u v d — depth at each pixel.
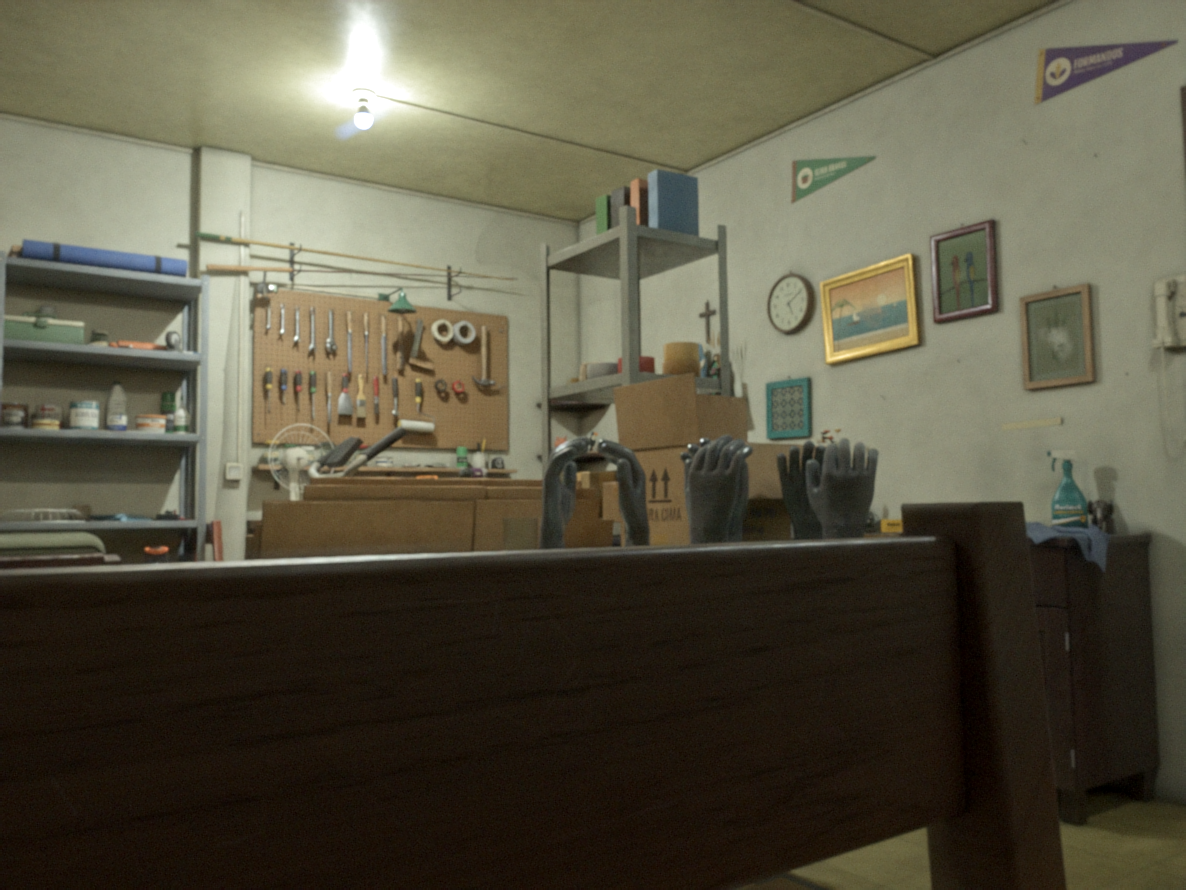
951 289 3.602
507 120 4.233
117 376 4.270
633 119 4.240
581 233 5.690
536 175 4.920
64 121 4.181
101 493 4.203
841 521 1.731
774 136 4.395
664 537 2.031
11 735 0.144
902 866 2.423
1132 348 3.063
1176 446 2.946
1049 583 2.765
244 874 0.162
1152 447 3.004
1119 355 3.096
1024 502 3.348
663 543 2.033
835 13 3.362
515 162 4.736
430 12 3.320
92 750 0.150
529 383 5.456
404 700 0.181
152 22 3.362
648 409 2.068
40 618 0.147
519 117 4.203
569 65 3.724
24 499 4.039
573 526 2.152
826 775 0.245
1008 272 3.424
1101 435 3.135
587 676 0.205
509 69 3.750
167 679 0.157
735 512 1.757
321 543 1.834
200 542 4.076
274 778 0.166
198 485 4.087
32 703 0.146
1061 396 3.250
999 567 0.284
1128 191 3.088
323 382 4.767
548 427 2.646
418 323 5.036
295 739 0.168
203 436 4.112
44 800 0.146
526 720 0.196
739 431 2.389
